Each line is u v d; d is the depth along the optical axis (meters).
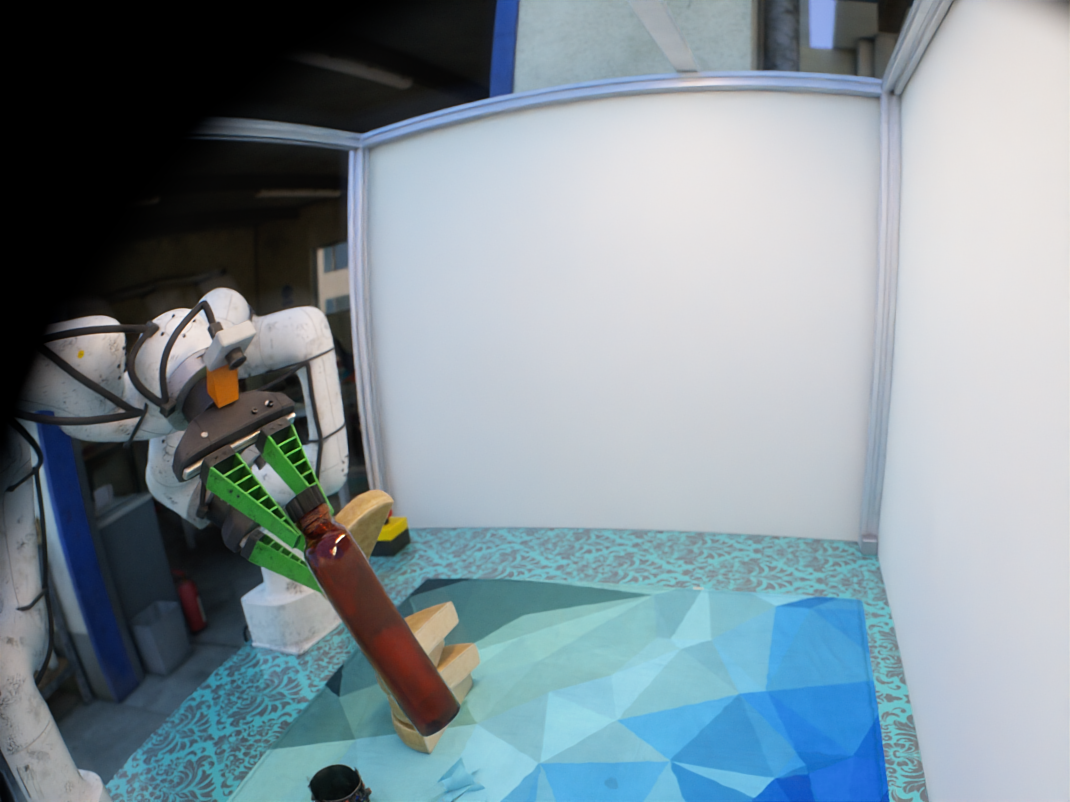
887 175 0.830
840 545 1.184
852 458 1.123
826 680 0.816
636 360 1.068
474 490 1.219
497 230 0.950
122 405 0.363
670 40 0.615
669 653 0.863
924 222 0.684
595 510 1.221
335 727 0.713
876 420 1.055
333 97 2.424
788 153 0.851
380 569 1.100
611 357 1.068
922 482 0.760
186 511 0.541
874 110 0.789
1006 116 0.342
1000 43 0.309
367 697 0.767
